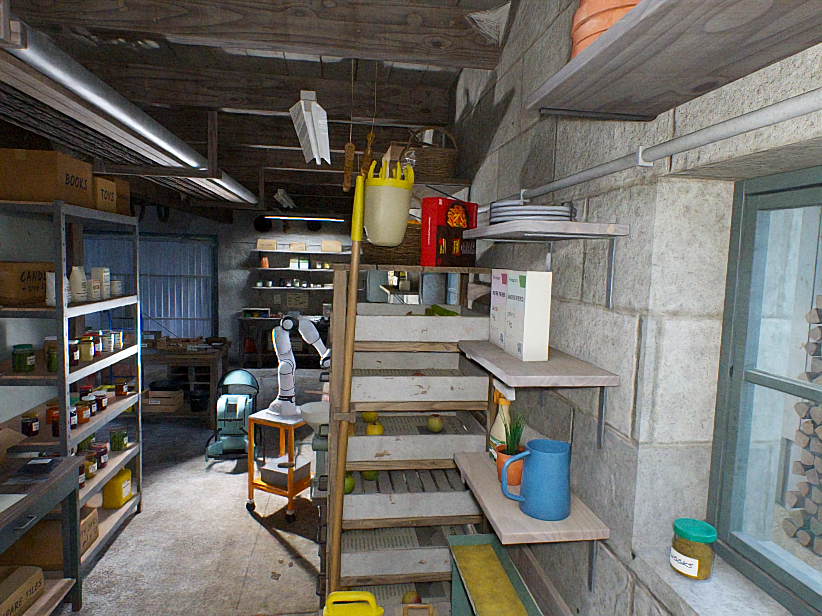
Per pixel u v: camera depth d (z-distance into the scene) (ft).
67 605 8.824
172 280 28.604
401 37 6.021
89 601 8.942
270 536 11.189
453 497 5.807
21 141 9.482
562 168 4.392
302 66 8.161
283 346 12.029
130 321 28.489
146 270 28.368
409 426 6.723
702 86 2.540
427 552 5.824
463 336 5.654
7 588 7.623
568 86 2.601
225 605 8.949
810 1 1.711
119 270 28.175
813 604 2.582
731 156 2.500
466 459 4.648
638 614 3.186
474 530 6.285
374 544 6.319
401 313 7.030
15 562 8.897
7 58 4.034
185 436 17.104
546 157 4.736
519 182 5.432
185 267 28.638
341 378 5.362
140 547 10.619
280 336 12.005
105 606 8.829
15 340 9.904
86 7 5.537
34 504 7.312
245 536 11.157
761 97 2.328
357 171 14.448
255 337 29.298
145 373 25.737
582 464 3.940
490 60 6.190
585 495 3.884
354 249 5.053
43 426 9.381
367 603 4.722
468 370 6.646
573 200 4.174
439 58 6.127
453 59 6.144
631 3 2.424
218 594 9.232
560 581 4.281
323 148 9.811
